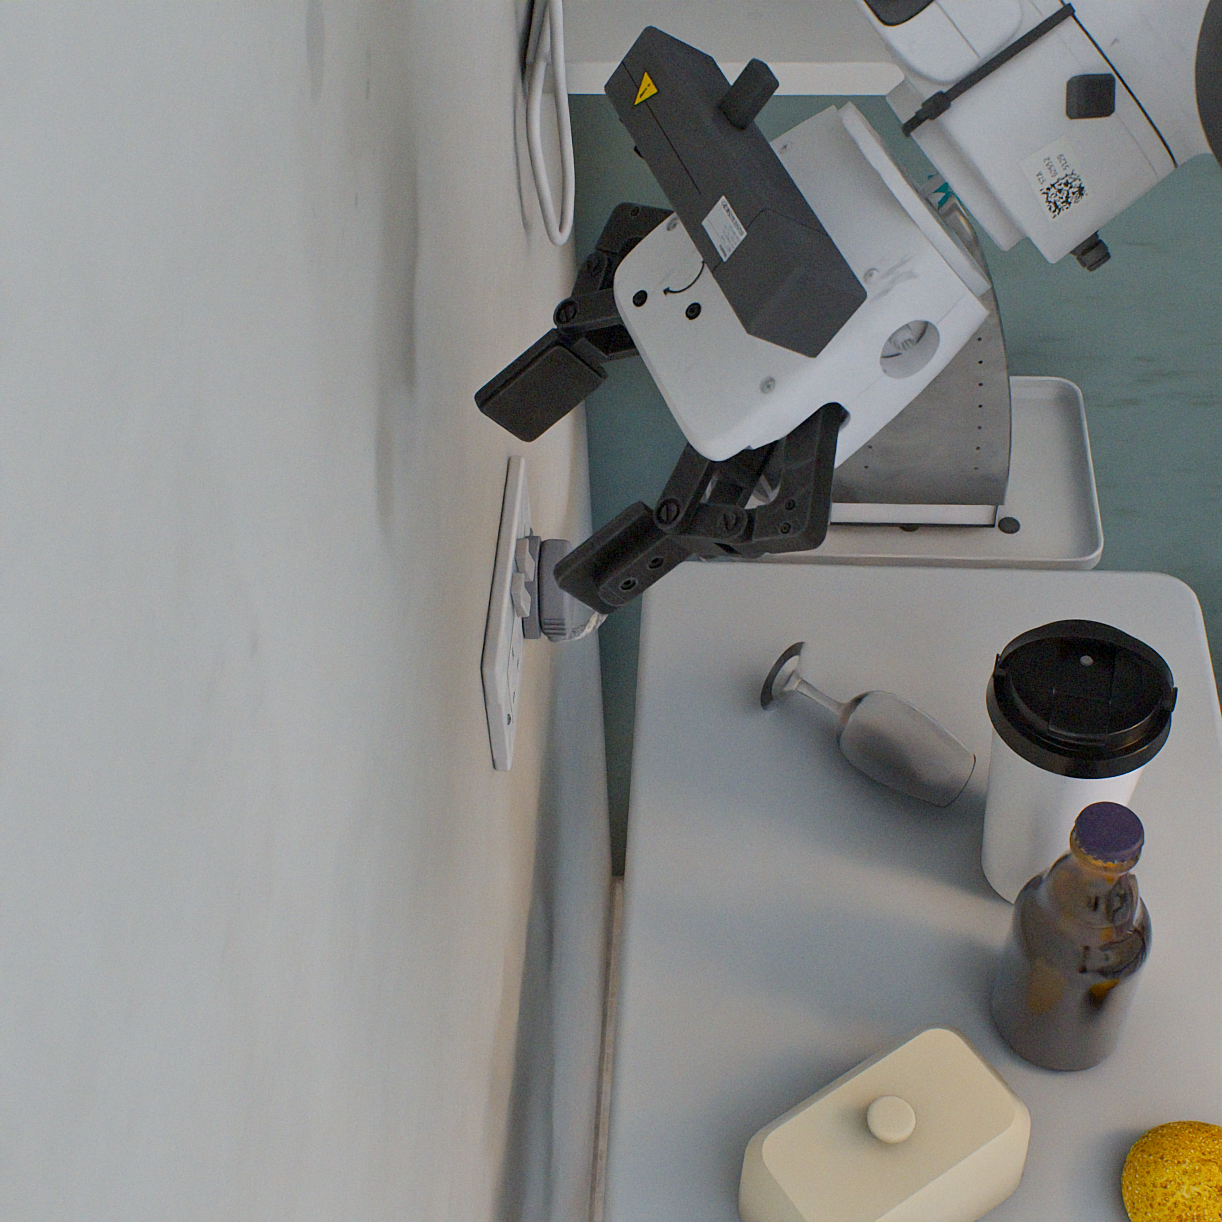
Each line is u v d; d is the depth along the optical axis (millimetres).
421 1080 767
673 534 609
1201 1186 960
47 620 335
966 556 1302
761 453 624
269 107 484
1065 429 1401
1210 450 1504
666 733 1197
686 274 626
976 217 585
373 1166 667
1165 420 1483
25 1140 334
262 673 488
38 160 328
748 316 541
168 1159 420
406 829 713
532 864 1183
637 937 1101
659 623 1256
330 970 583
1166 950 1087
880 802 1158
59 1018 348
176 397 408
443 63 760
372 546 631
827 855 1134
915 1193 934
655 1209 997
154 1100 408
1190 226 1342
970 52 561
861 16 1033
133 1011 391
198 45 421
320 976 569
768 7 1042
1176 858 1126
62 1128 352
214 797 446
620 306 644
